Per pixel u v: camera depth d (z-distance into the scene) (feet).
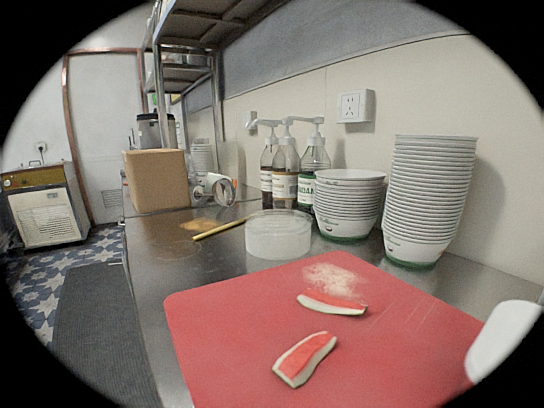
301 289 1.027
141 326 0.873
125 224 2.004
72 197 5.934
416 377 0.590
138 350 3.095
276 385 0.590
